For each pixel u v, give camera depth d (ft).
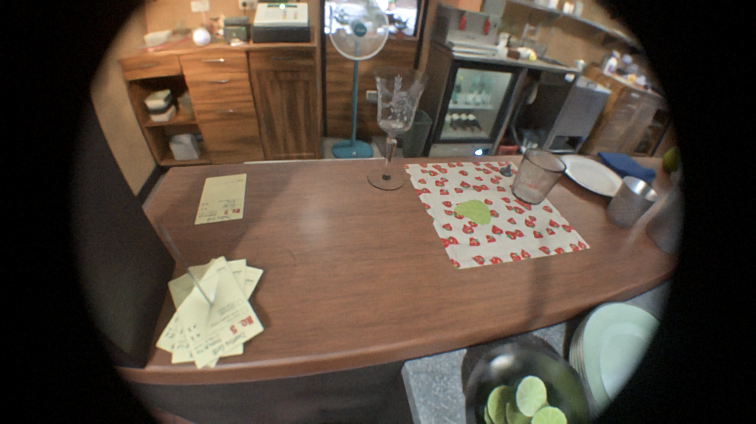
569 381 0.912
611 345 1.092
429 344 1.033
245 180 1.638
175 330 0.888
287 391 1.162
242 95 5.574
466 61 6.028
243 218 1.404
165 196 1.470
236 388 1.031
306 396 1.279
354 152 7.733
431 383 1.050
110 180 0.743
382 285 1.180
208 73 5.126
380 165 1.901
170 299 1.021
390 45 7.064
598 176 2.071
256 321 0.952
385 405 1.610
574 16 6.572
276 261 1.224
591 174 2.081
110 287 0.700
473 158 2.094
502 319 1.100
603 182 2.007
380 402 1.729
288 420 1.700
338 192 1.635
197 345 0.857
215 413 1.326
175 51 4.652
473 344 1.188
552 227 1.562
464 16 5.734
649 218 1.736
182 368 0.839
